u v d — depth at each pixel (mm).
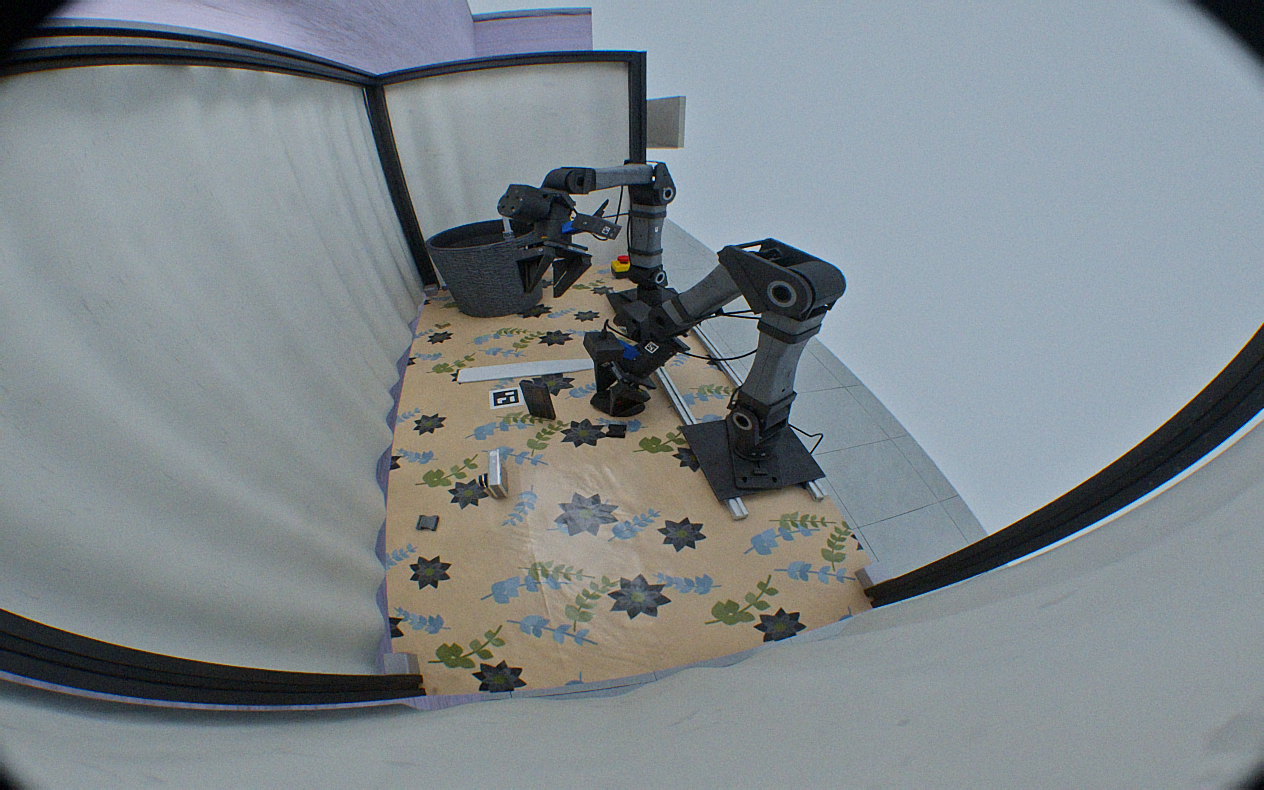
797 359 530
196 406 279
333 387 579
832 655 264
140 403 211
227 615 233
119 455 176
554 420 800
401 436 769
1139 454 160
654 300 1047
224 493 289
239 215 325
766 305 438
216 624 218
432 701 641
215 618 219
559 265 709
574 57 657
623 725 205
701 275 2750
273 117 324
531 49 3884
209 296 311
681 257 3005
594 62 709
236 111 241
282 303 441
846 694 105
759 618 510
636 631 501
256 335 404
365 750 109
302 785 51
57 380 119
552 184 613
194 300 280
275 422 404
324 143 503
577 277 710
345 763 84
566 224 629
